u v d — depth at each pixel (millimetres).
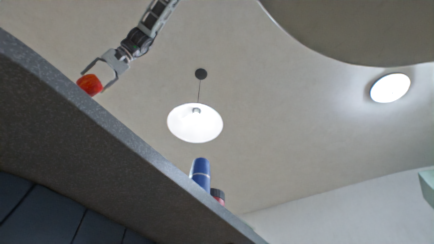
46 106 388
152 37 910
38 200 530
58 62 2102
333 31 212
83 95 408
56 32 1920
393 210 2938
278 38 1939
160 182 535
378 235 2861
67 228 557
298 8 200
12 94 373
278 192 3520
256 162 3044
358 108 2425
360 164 3053
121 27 1889
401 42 219
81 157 477
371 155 2930
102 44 1986
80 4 1773
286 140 2759
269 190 3486
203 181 755
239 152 2915
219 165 3095
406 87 2170
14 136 437
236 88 2273
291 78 2193
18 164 493
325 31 213
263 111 2465
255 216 3838
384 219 2925
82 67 2135
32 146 456
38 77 352
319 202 3453
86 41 1968
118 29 1900
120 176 520
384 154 2915
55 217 545
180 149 2886
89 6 1781
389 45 221
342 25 209
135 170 505
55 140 444
